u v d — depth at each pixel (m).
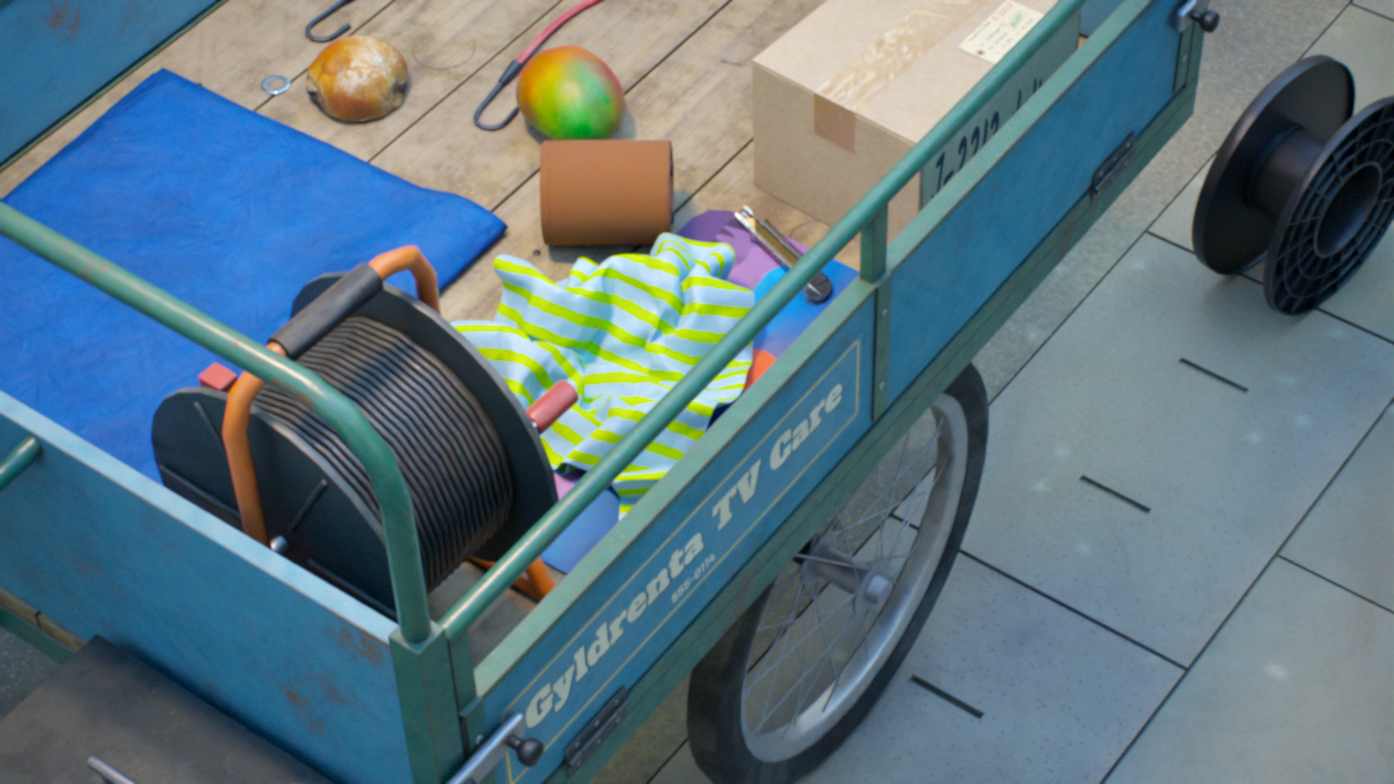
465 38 2.818
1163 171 3.540
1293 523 3.111
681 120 2.717
